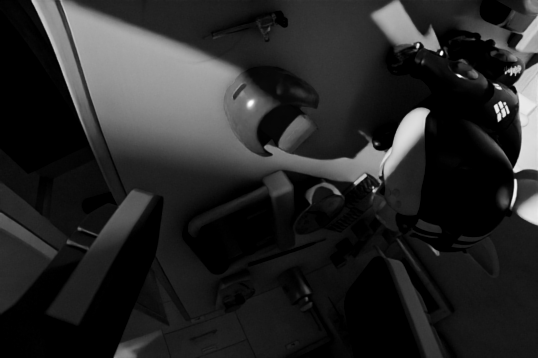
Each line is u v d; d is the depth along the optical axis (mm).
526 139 413
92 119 147
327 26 172
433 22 206
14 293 219
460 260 628
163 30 131
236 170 241
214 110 186
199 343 1411
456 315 660
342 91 226
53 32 104
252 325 1521
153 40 132
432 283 721
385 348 54
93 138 156
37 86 438
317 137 257
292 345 1460
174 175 213
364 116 265
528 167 421
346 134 274
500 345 538
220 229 298
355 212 438
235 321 1526
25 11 409
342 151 293
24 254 191
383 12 179
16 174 823
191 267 333
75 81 126
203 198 249
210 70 163
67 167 704
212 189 245
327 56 192
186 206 246
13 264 192
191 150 203
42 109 473
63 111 503
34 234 203
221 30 140
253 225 323
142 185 204
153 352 1332
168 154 195
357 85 229
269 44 166
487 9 207
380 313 61
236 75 174
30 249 191
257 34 158
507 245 492
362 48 199
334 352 1542
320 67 198
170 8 123
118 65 133
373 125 283
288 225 302
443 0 190
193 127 189
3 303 221
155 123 172
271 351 1428
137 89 149
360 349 63
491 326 554
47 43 463
